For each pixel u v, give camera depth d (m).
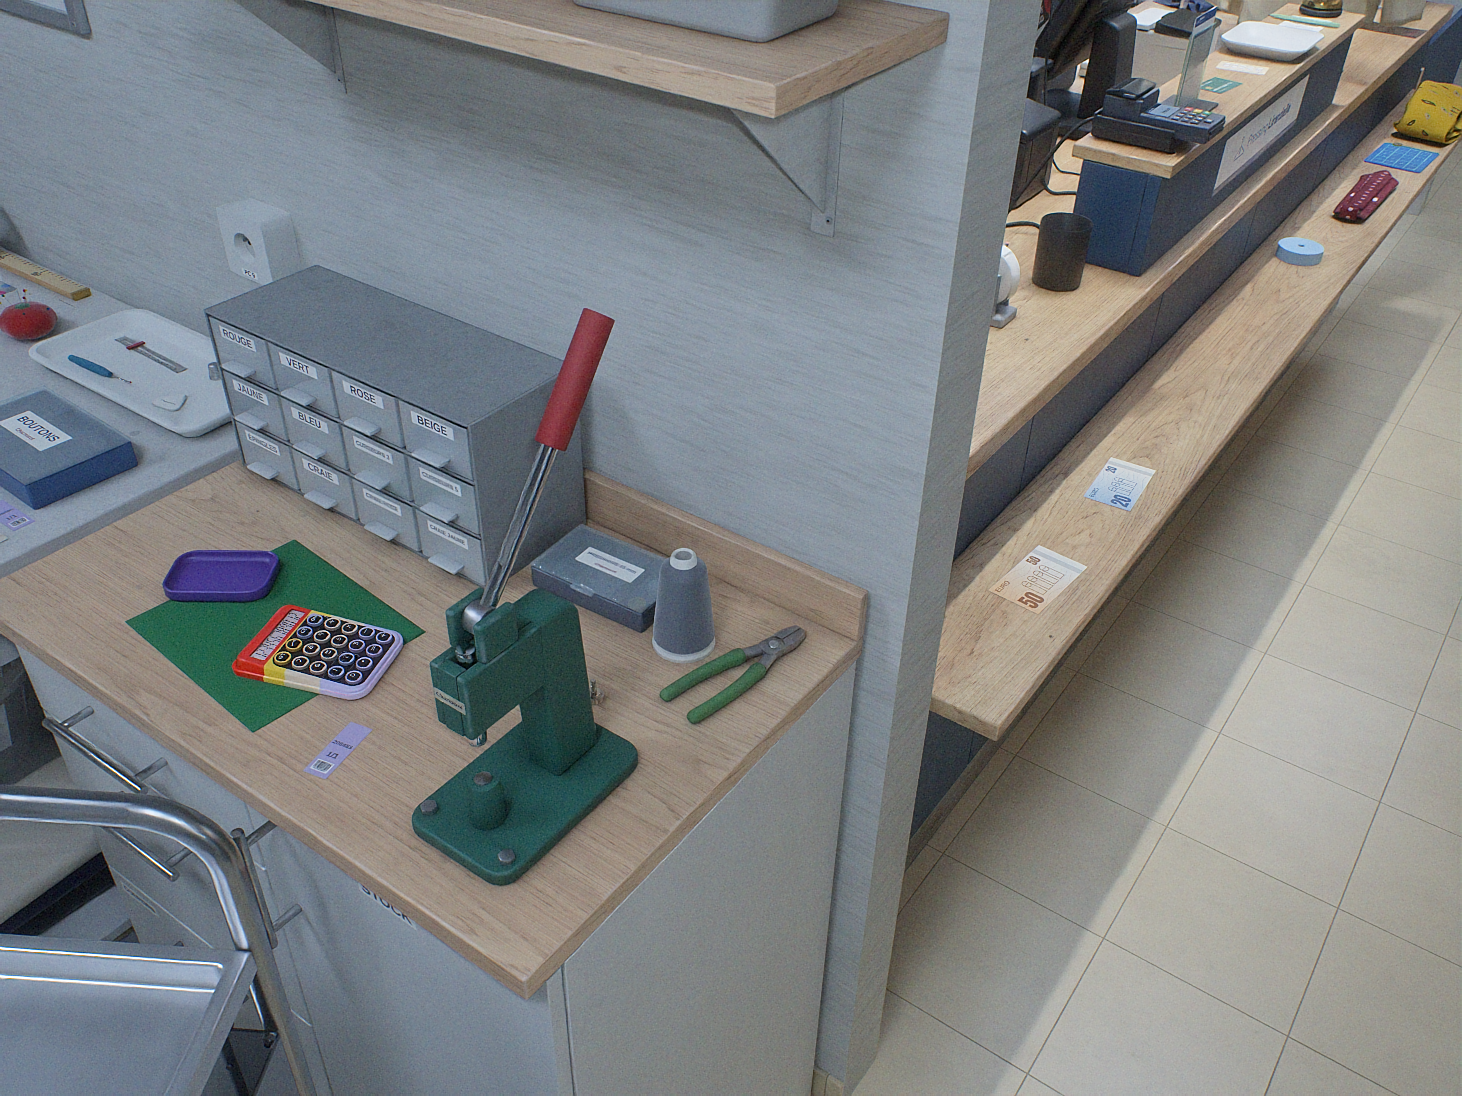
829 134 1.070
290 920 1.316
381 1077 1.390
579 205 1.284
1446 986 2.051
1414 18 2.806
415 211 1.438
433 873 1.063
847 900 1.591
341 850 1.080
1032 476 1.944
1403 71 3.421
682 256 1.235
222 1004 0.954
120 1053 0.954
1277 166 2.461
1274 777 2.411
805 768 1.327
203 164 1.640
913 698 1.416
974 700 1.541
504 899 1.043
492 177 1.338
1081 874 2.211
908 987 2.019
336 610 1.337
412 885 1.052
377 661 1.256
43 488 1.466
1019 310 1.921
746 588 1.377
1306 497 3.195
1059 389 1.791
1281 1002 2.017
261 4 1.298
